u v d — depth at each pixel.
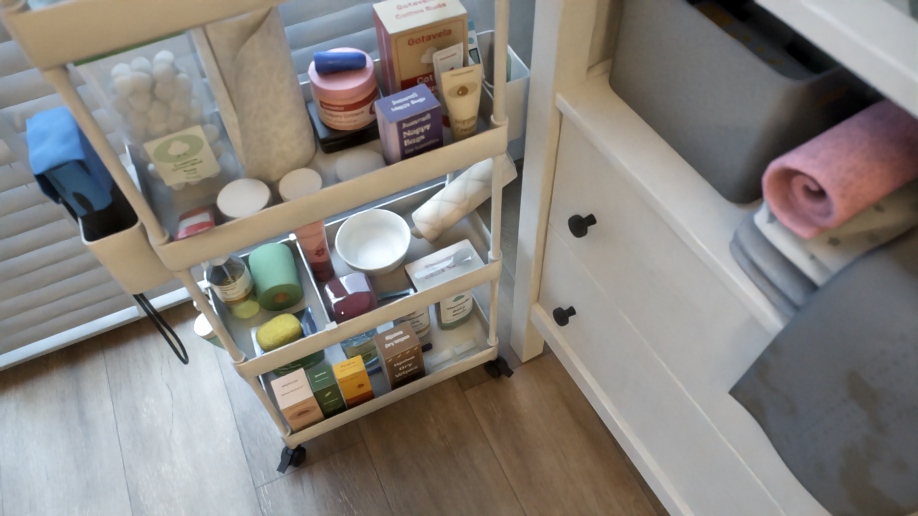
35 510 1.109
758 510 0.732
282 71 0.660
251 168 0.710
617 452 1.147
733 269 0.589
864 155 0.470
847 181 0.460
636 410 0.910
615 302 0.830
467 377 1.232
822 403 0.540
